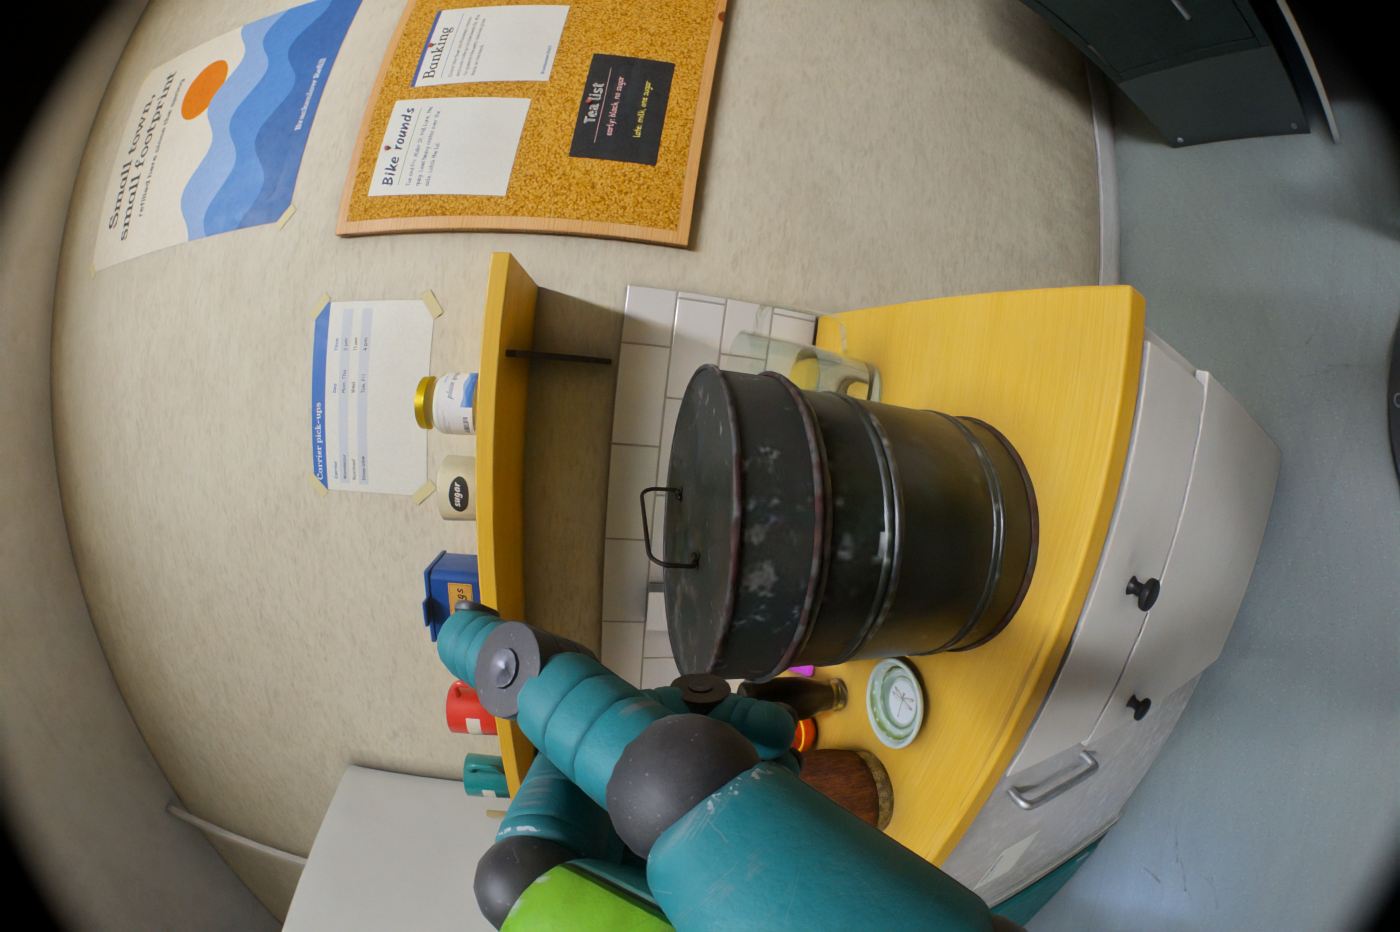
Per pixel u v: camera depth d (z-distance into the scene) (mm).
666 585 432
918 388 460
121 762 419
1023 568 305
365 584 654
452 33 411
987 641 343
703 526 303
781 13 528
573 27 461
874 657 331
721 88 563
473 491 509
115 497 431
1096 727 370
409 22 378
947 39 587
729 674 286
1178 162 559
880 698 468
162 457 468
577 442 683
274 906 810
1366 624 229
